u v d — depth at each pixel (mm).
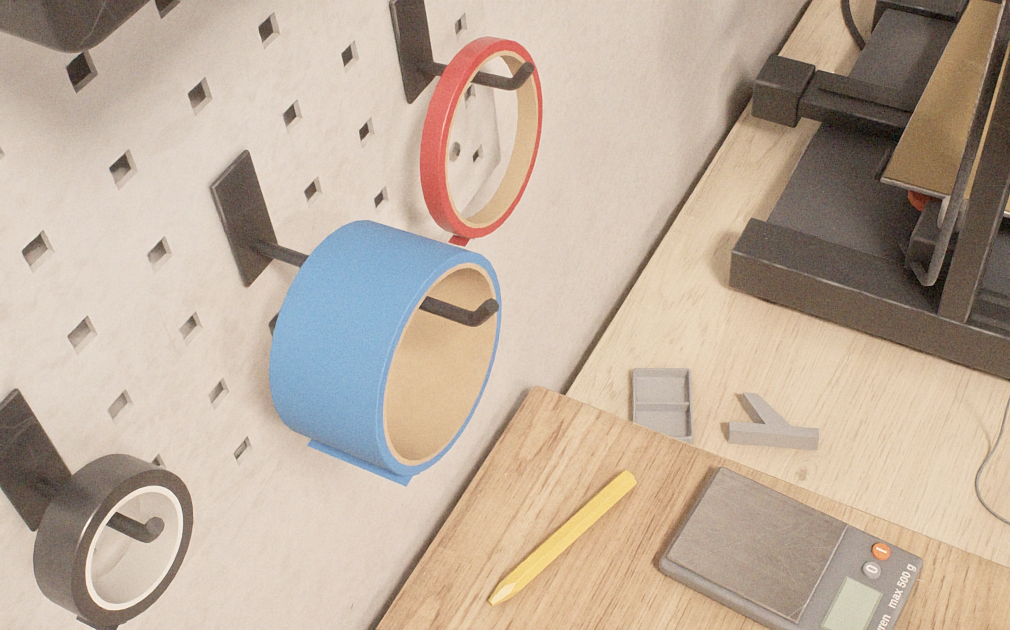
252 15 427
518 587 716
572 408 808
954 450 829
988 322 833
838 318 892
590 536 743
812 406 864
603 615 708
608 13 772
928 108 918
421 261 439
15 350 377
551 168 771
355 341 427
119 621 399
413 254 443
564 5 709
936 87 933
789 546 704
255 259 470
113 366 421
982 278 833
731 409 869
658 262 969
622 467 774
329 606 687
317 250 448
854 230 910
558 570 730
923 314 846
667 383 886
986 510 797
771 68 1006
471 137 609
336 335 430
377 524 709
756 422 853
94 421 422
